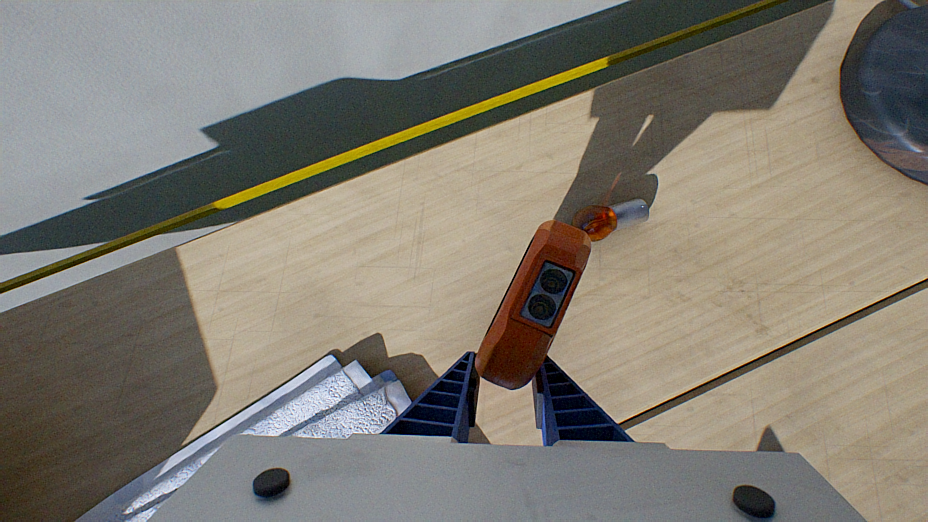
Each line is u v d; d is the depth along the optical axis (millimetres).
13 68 279
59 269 291
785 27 318
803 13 321
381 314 263
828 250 270
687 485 80
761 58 310
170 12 292
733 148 291
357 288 267
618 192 283
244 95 384
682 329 258
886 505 231
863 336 256
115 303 267
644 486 80
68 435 246
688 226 276
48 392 253
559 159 290
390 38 393
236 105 390
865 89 281
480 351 135
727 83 305
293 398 241
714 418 244
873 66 281
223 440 241
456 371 163
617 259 270
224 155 442
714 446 240
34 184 369
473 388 155
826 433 241
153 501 227
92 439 245
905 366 251
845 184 283
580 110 300
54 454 243
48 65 287
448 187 285
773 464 85
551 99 596
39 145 337
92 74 306
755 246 272
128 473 240
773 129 294
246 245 276
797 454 88
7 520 234
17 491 238
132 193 429
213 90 364
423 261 272
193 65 335
